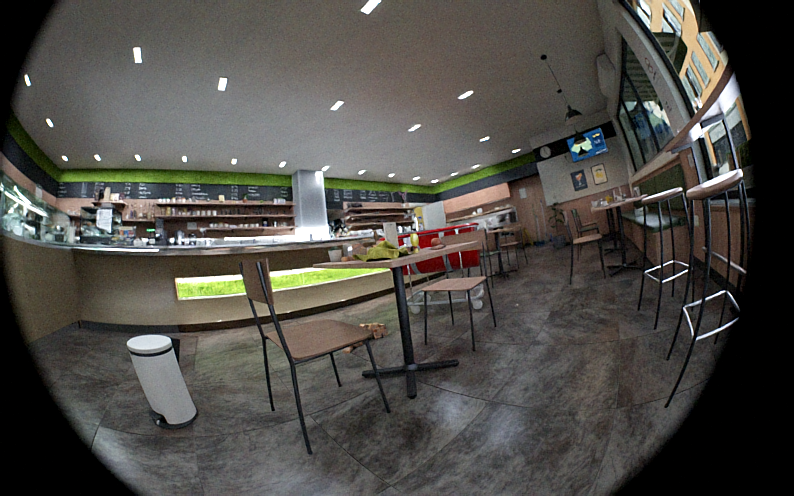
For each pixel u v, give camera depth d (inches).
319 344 31.59
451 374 42.12
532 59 92.02
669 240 34.99
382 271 154.99
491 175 289.78
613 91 88.83
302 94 110.38
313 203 216.18
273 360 56.99
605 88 91.05
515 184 274.82
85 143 69.07
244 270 32.62
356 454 20.93
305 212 209.15
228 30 59.76
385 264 33.98
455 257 90.00
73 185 79.76
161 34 46.09
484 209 310.92
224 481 9.58
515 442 16.44
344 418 30.86
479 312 79.67
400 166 249.47
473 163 269.66
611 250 91.54
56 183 61.71
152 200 137.80
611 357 22.72
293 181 222.99
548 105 138.68
